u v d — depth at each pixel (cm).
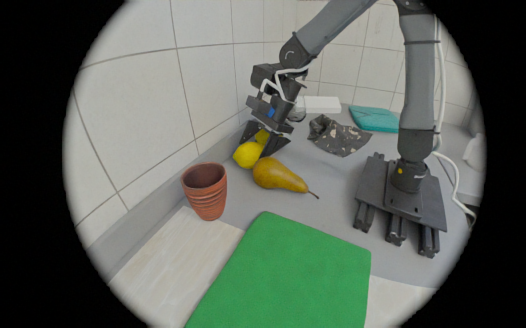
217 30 41.8
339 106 88.2
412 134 32.2
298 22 91.2
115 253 26.8
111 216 27.7
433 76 26.8
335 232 34.6
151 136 32.7
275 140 46.4
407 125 31.8
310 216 37.8
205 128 46.5
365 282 24.8
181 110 38.1
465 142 67.7
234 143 56.9
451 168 52.0
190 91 39.1
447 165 53.4
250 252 29.0
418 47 25.9
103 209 26.2
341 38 87.7
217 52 43.9
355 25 82.4
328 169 51.3
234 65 51.7
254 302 22.8
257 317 21.2
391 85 89.5
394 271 27.7
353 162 54.3
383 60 85.4
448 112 83.7
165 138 35.8
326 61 96.0
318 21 32.5
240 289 24.2
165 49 30.9
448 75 75.9
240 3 46.7
